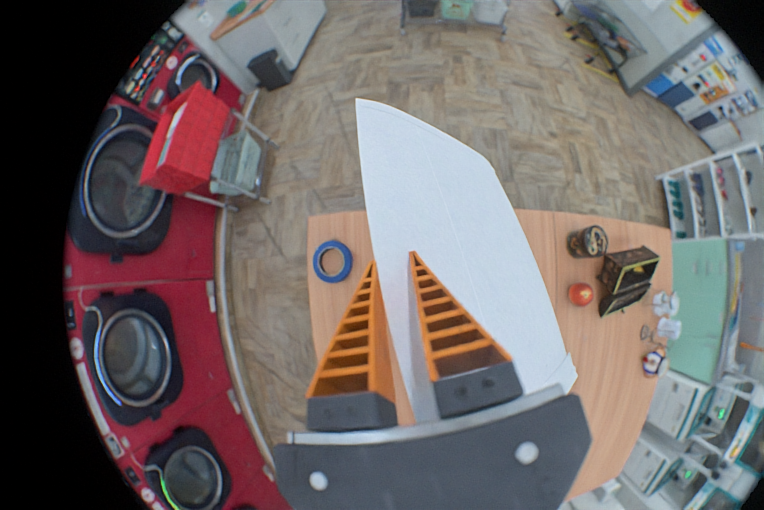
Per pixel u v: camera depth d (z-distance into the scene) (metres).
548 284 0.631
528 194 1.408
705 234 1.098
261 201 1.273
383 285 0.118
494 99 1.361
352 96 1.283
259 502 0.862
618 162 1.460
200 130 0.503
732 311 0.711
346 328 0.093
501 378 0.065
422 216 0.152
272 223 1.290
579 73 1.402
